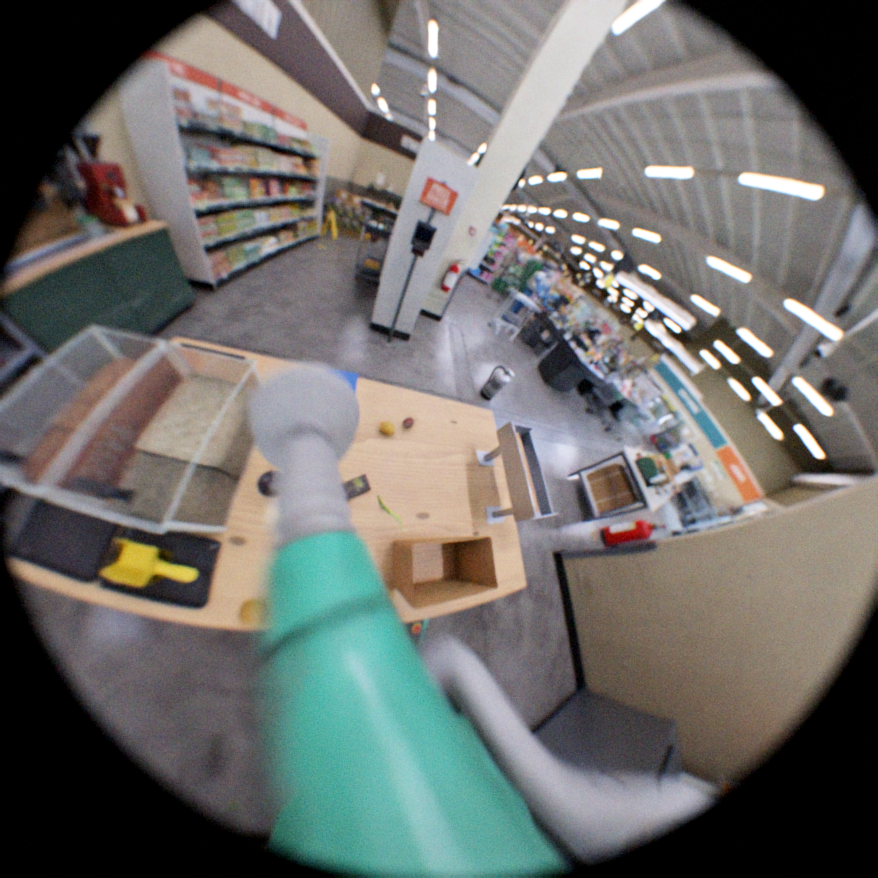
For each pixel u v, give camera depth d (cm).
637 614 78.3
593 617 101.7
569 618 117.0
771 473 342.4
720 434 547.9
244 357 31.9
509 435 56.3
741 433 469.3
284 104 96.0
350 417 6.5
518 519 45.5
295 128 130.8
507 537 59.2
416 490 55.2
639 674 58.5
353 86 158.1
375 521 45.2
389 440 60.2
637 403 506.8
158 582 15.0
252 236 175.8
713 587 50.4
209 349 28.0
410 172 387.4
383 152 334.2
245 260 153.9
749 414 447.3
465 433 77.1
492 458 71.5
